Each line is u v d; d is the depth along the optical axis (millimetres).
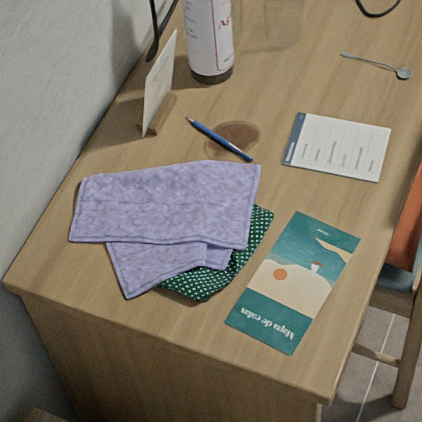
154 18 1418
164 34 1571
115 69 1473
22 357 1459
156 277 1275
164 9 1590
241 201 1349
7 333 1385
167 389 1418
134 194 1370
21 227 1328
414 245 1551
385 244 1300
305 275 1278
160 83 1403
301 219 1332
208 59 1442
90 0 1324
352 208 1339
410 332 1671
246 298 1264
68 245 1337
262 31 1559
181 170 1373
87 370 1499
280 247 1307
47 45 1245
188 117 1453
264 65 1514
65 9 1263
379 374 1993
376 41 1528
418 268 1604
